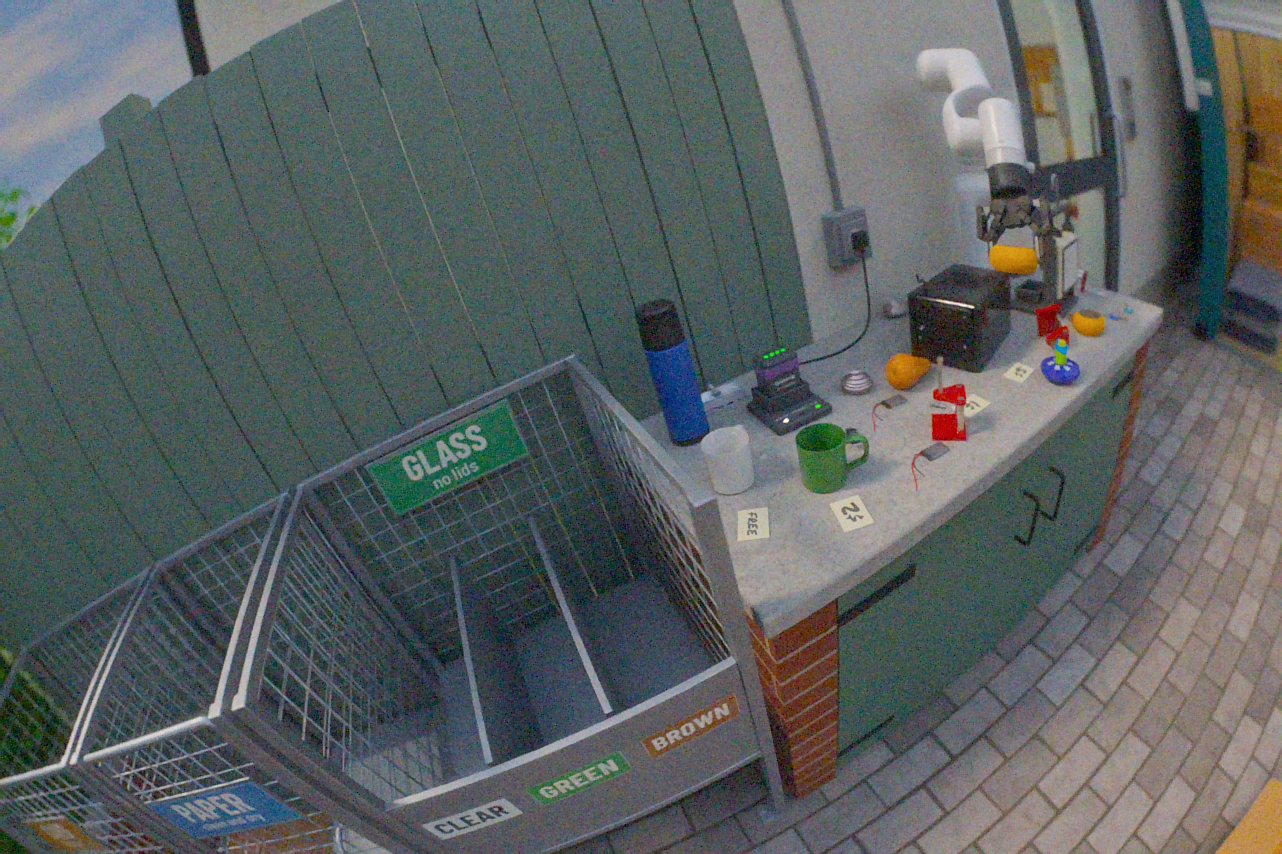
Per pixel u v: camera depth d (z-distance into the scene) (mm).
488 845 689
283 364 829
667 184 951
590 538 1215
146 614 870
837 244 1080
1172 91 1510
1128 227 1646
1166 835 501
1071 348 861
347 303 835
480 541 1081
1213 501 1104
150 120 543
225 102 600
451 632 1186
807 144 1000
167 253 661
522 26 735
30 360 571
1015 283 1157
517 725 844
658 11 796
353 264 813
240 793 478
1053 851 660
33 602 705
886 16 915
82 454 694
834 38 909
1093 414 878
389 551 1049
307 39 612
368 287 839
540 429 1066
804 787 1016
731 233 1041
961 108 765
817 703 833
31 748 616
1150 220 1738
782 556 700
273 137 667
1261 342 1431
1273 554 794
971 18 977
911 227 1181
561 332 1005
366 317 858
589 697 1022
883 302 1240
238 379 806
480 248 885
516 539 1115
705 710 696
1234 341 1595
